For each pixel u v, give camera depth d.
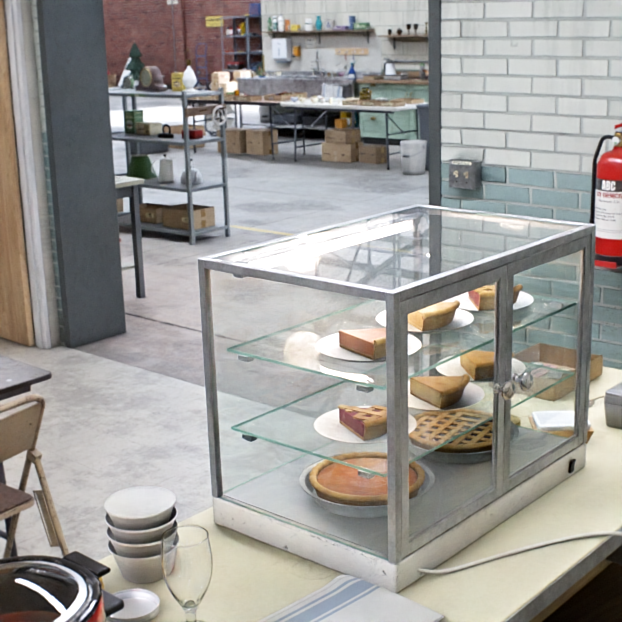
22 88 5.829
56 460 4.631
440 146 4.255
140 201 9.887
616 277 3.884
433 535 1.791
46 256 6.113
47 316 6.180
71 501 4.230
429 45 4.184
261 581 1.787
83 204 6.124
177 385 5.544
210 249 8.755
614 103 3.746
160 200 11.179
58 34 5.819
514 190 4.085
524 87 3.961
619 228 3.660
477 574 1.789
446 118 4.214
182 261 8.355
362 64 15.911
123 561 1.767
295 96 14.146
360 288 1.640
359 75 15.973
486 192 4.168
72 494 4.293
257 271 1.778
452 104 4.181
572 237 1.999
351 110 12.992
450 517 1.824
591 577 2.059
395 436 1.661
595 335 3.990
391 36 15.197
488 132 4.103
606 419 2.397
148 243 9.060
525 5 3.884
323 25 16.234
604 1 3.685
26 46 5.800
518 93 3.988
